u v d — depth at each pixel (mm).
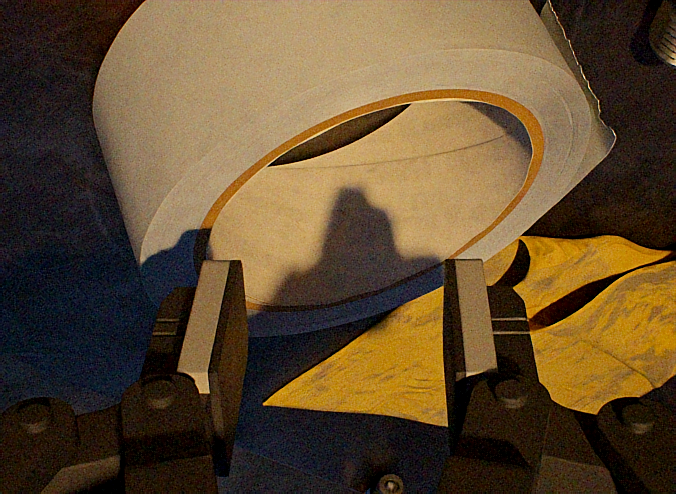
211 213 244
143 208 242
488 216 295
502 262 425
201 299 199
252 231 302
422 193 310
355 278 305
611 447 164
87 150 286
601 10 313
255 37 228
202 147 227
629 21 322
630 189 415
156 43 241
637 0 315
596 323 470
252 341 411
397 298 313
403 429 550
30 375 2304
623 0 312
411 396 512
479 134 297
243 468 3194
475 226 298
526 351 191
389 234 310
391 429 544
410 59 223
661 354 531
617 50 333
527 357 190
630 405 169
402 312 432
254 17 230
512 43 235
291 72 222
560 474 170
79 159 288
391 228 310
